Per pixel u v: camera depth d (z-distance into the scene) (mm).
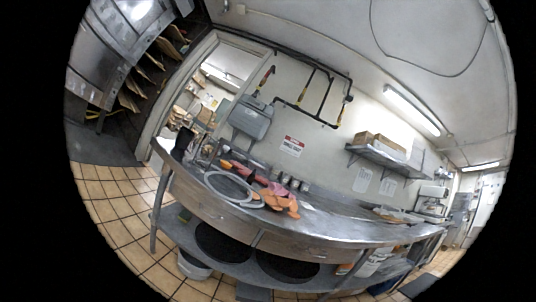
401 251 478
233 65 2428
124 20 357
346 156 1183
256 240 337
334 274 365
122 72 606
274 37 1315
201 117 2884
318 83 1381
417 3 379
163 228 264
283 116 1236
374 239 335
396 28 624
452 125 832
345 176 1123
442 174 1044
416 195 1084
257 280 254
